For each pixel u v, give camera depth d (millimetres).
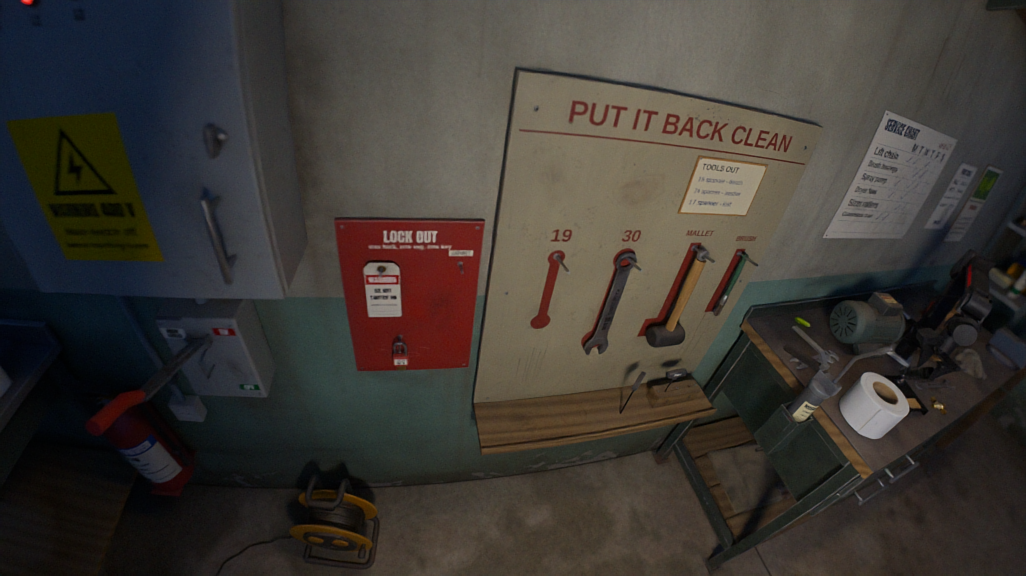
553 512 1362
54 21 297
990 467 1409
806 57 695
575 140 676
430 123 652
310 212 699
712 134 718
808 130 755
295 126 607
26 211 400
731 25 636
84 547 713
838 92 757
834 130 818
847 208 980
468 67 611
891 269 1277
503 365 988
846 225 1023
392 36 562
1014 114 944
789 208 935
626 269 850
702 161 745
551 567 1176
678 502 1413
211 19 353
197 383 753
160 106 387
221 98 402
